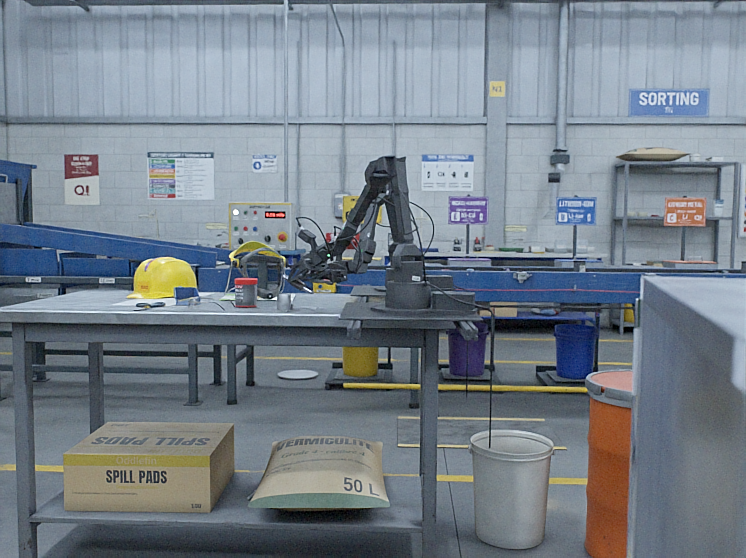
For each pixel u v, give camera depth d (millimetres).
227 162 8429
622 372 2729
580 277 4520
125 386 5188
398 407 4650
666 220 5307
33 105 8491
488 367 5595
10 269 4743
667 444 1187
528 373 5761
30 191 5424
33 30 8425
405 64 8261
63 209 8565
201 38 8363
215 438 2608
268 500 2292
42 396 4869
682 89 8114
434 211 8355
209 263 4696
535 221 8308
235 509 2462
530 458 2574
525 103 8215
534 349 6892
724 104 8110
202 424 2789
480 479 2659
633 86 8144
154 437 2614
